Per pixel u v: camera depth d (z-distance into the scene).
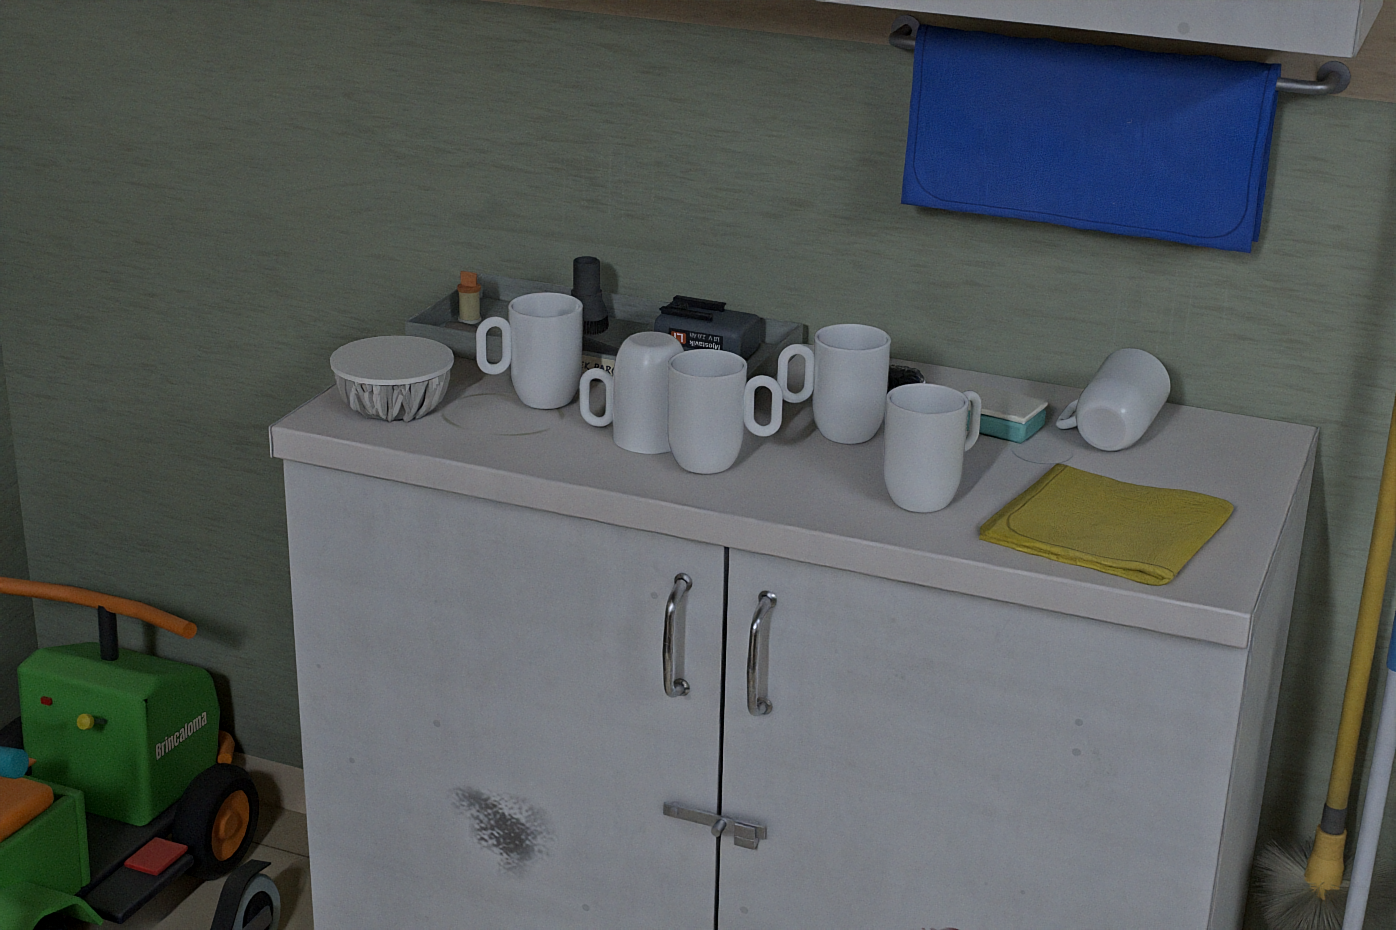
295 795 3.241
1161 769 2.111
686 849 2.376
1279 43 2.000
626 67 2.580
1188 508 2.162
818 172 2.536
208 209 2.895
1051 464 2.301
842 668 2.208
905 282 2.547
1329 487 2.443
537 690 2.371
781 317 2.628
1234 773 2.106
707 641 2.259
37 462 3.190
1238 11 2.003
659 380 2.268
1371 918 2.498
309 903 3.040
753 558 2.199
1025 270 2.484
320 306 2.885
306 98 2.769
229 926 2.839
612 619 2.295
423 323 2.602
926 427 2.122
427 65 2.682
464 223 2.749
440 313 2.639
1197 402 2.465
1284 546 2.211
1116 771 2.131
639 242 2.663
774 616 2.216
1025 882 2.222
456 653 2.395
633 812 2.384
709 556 2.218
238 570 3.119
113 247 2.982
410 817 2.515
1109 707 2.107
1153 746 2.105
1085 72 2.294
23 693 3.027
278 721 3.202
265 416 2.992
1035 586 2.065
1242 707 2.074
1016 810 2.193
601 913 2.459
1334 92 2.272
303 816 3.243
